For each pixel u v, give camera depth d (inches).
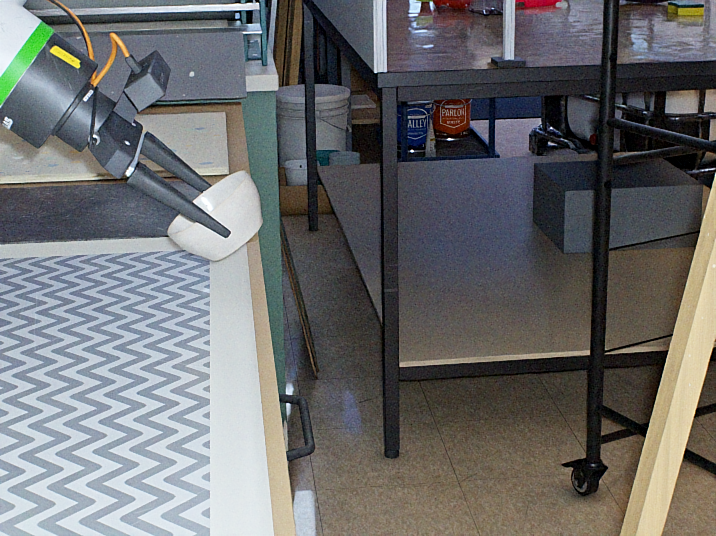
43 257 58.72
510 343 117.20
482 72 106.32
